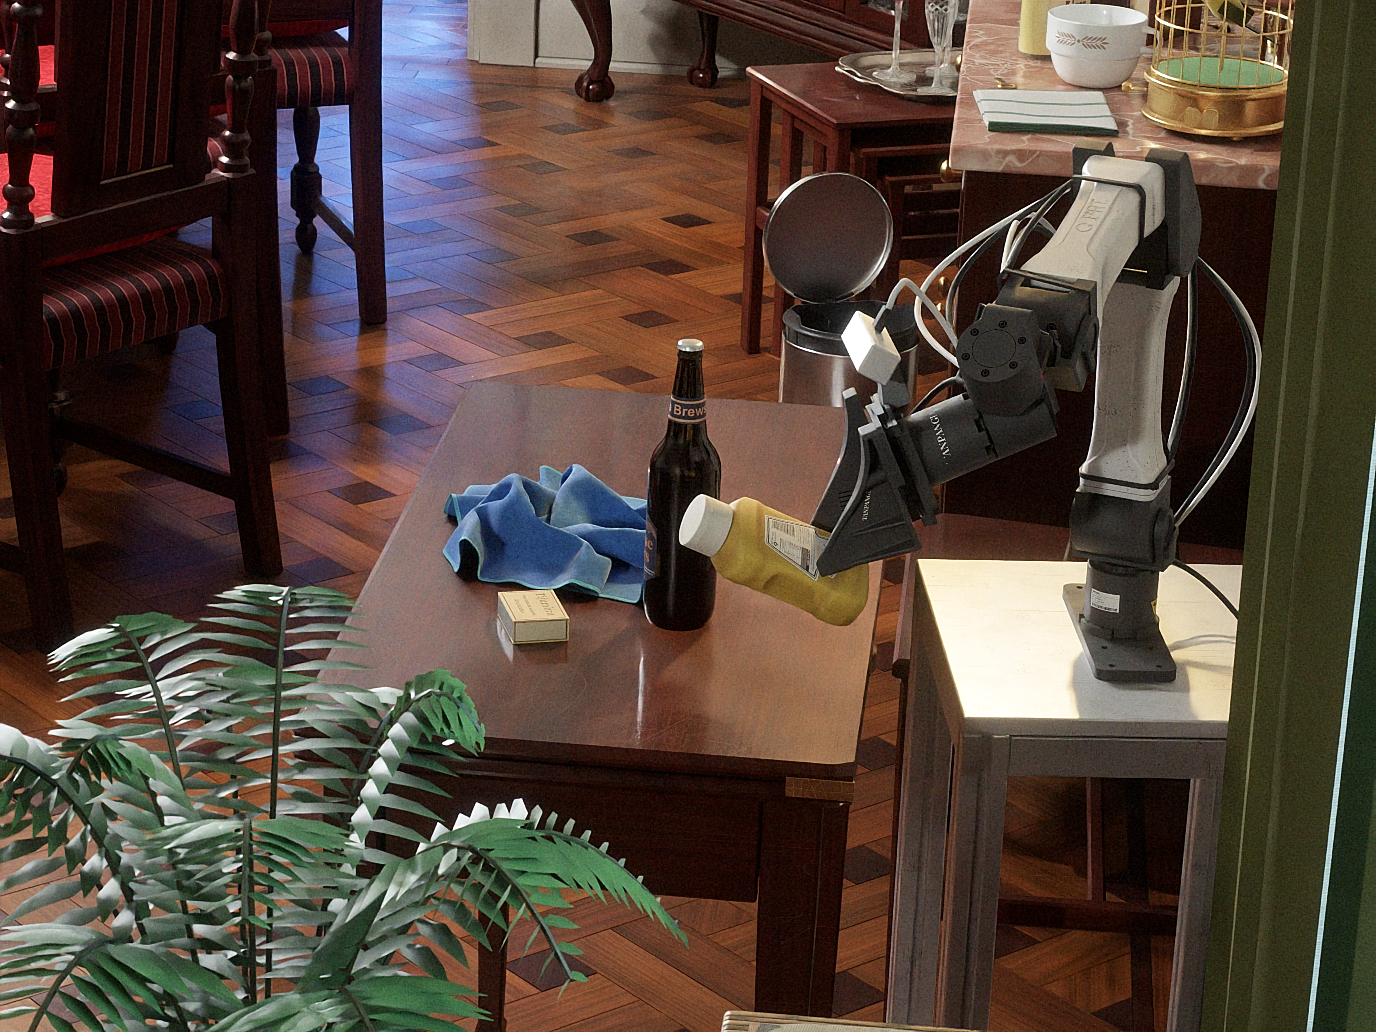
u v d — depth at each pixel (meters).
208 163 5.419
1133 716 2.932
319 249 6.542
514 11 7.931
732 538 2.657
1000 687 2.979
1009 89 4.196
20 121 4.463
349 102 6.039
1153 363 2.953
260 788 4.337
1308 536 1.515
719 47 7.934
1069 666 3.028
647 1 7.915
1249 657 1.793
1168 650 3.044
